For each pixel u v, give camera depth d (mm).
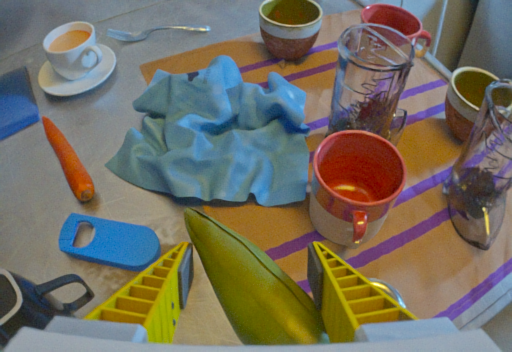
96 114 546
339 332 126
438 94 582
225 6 716
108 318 116
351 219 387
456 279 406
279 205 461
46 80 571
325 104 559
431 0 1071
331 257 171
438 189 477
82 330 95
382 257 423
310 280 178
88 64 563
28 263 408
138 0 701
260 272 169
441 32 1198
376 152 424
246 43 643
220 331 375
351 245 384
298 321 157
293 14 617
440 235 439
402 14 579
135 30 670
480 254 424
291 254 425
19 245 420
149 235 420
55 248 421
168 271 152
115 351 79
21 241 424
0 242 421
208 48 634
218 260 174
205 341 369
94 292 393
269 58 620
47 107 556
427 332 96
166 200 463
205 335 372
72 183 444
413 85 592
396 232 442
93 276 404
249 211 456
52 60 531
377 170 436
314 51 634
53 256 415
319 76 596
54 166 490
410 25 577
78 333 93
